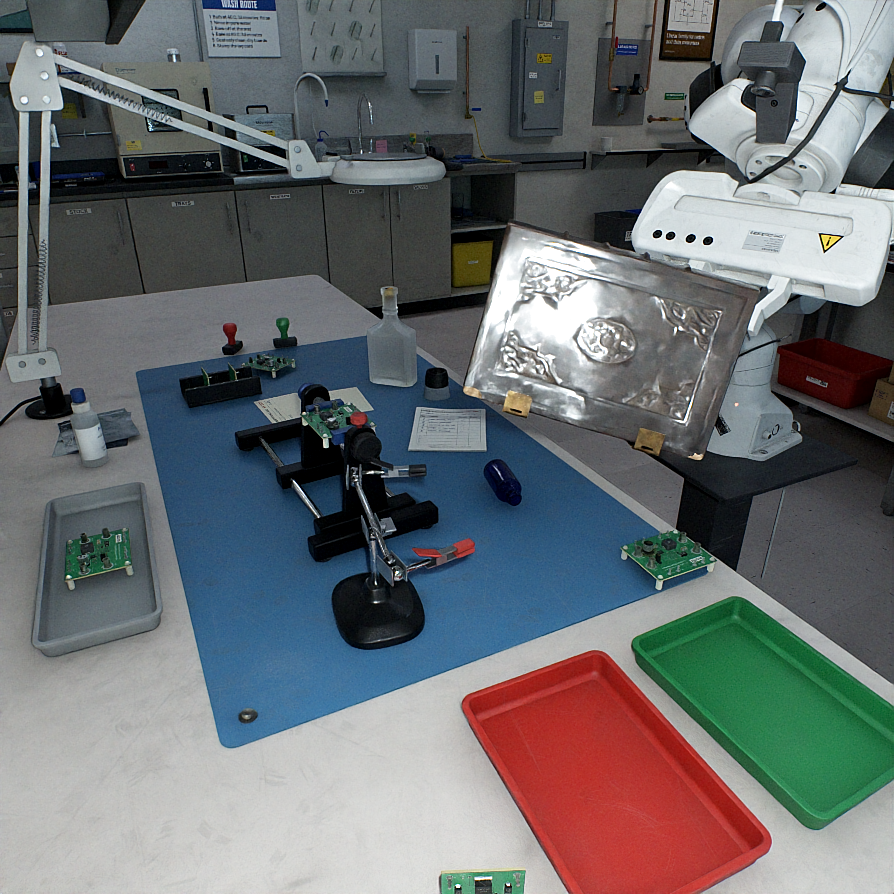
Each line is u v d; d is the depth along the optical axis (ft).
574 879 1.343
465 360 12.063
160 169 11.496
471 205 16.077
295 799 1.589
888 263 6.765
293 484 2.759
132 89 3.199
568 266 1.742
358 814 1.555
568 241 1.730
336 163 3.782
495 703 1.803
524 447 3.178
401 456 3.108
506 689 1.802
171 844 1.489
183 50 12.427
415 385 3.872
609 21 15.829
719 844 1.470
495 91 15.328
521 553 2.441
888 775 1.535
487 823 1.533
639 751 1.689
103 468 3.040
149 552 2.350
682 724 1.773
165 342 4.625
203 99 11.352
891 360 8.438
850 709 1.793
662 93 17.238
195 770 1.659
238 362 4.237
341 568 2.370
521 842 1.492
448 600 2.215
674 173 1.942
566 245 1.733
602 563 2.384
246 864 1.450
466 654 1.999
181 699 1.859
